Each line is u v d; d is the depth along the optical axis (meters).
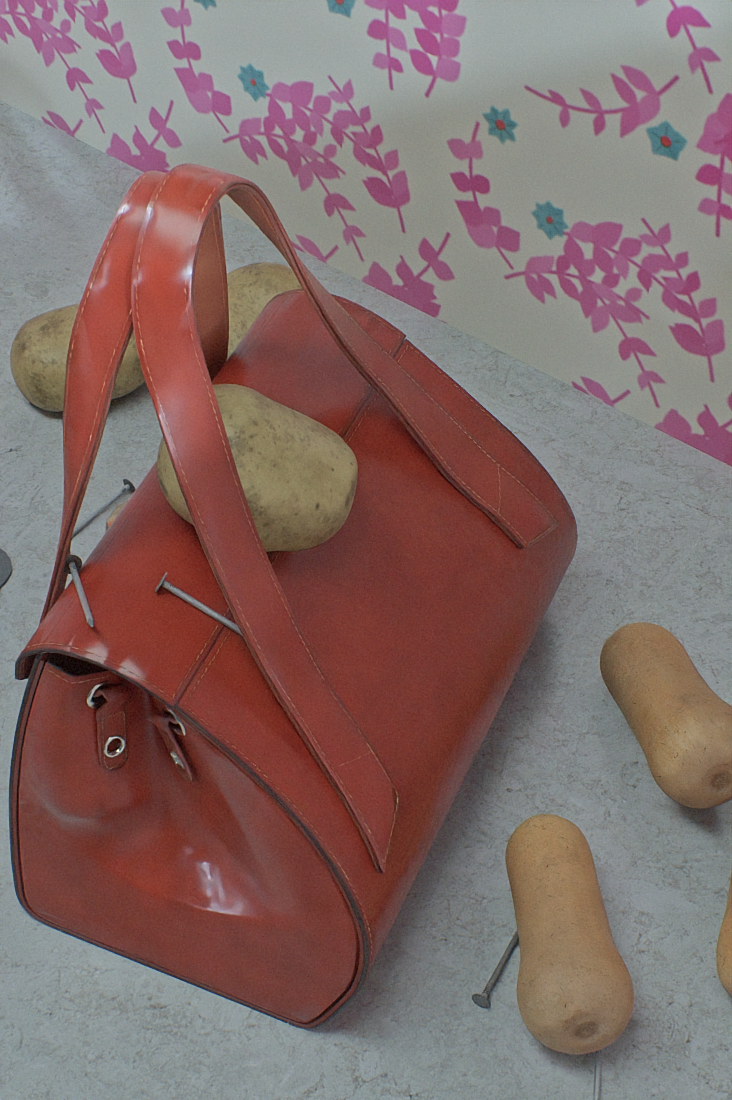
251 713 0.969
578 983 1.004
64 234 1.481
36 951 1.084
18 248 1.470
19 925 1.094
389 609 1.042
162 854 1.050
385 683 1.025
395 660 1.034
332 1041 1.050
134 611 0.968
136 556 0.992
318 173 1.410
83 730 0.997
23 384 1.329
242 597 0.956
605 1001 1.005
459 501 1.097
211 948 1.048
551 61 1.222
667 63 1.169
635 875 1.119
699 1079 1.038
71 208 1.501
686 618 1.243
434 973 1.077
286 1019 1.054
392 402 1.056
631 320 1.308
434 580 1.068
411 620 1.049
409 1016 1.060
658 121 1.198
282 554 1.016
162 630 0.965
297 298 1.123
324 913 0.992
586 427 1.353
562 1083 1.036
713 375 1.292
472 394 1.373
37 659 0.971
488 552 1.103
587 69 1.208
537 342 1.374
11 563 1.267
